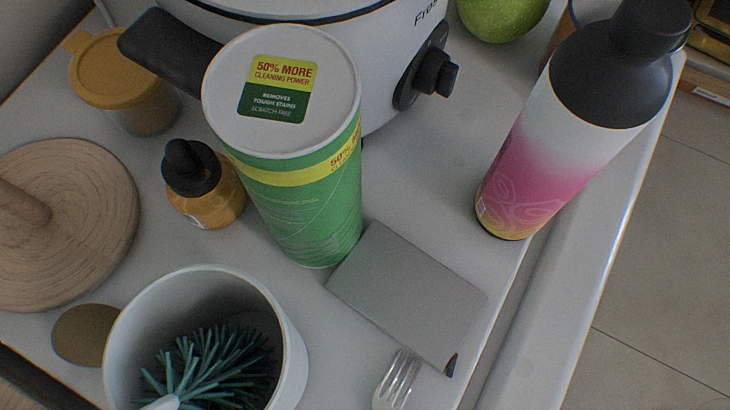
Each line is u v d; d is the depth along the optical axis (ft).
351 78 0.685
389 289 1.129
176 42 0.914
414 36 1.003
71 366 1.086
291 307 1.139
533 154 0.840
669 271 4.028
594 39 0.668
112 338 0.745
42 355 1.095
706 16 4.155
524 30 1.313
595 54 0.660
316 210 0.827
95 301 1.141
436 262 1.153
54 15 1.418
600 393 3.675
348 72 0.689
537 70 1.392
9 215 1.170
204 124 1.319
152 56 0.902
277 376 1.058
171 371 0.746
